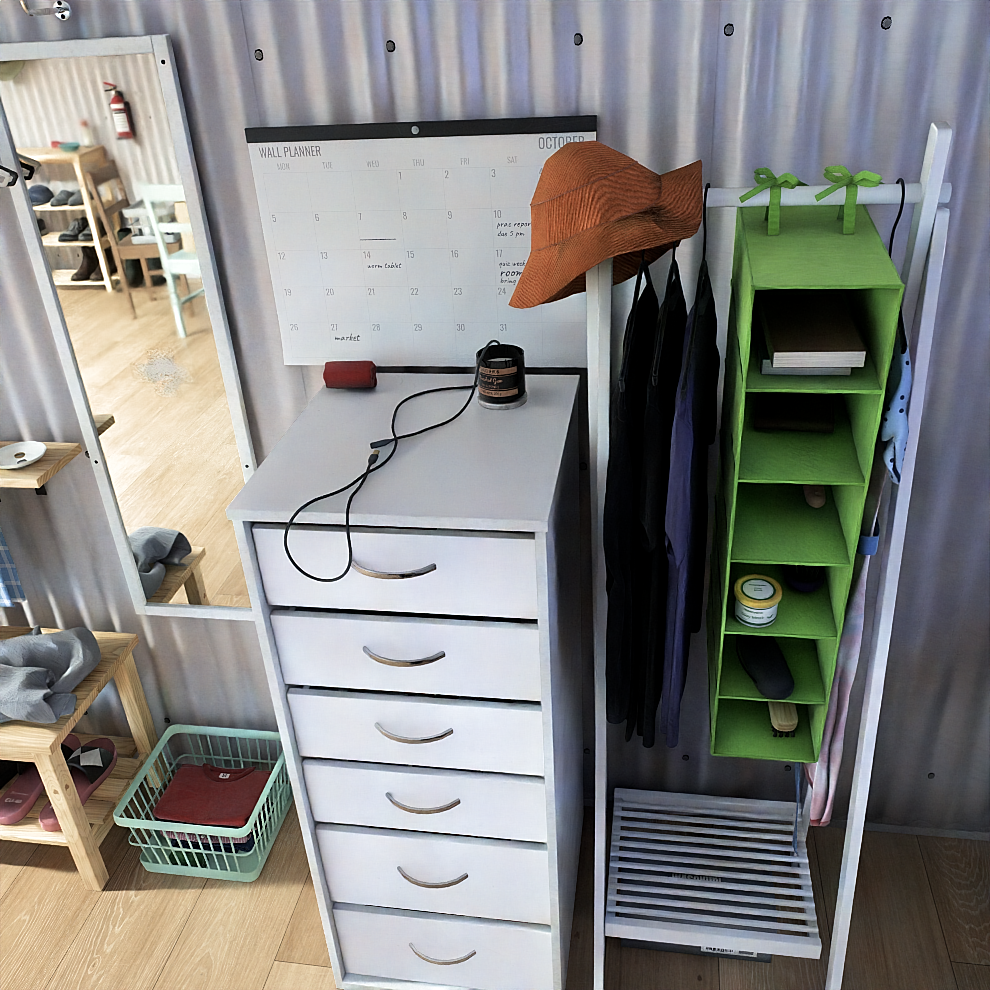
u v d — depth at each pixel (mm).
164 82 1608
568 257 1231
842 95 1474
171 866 2188
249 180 1692
